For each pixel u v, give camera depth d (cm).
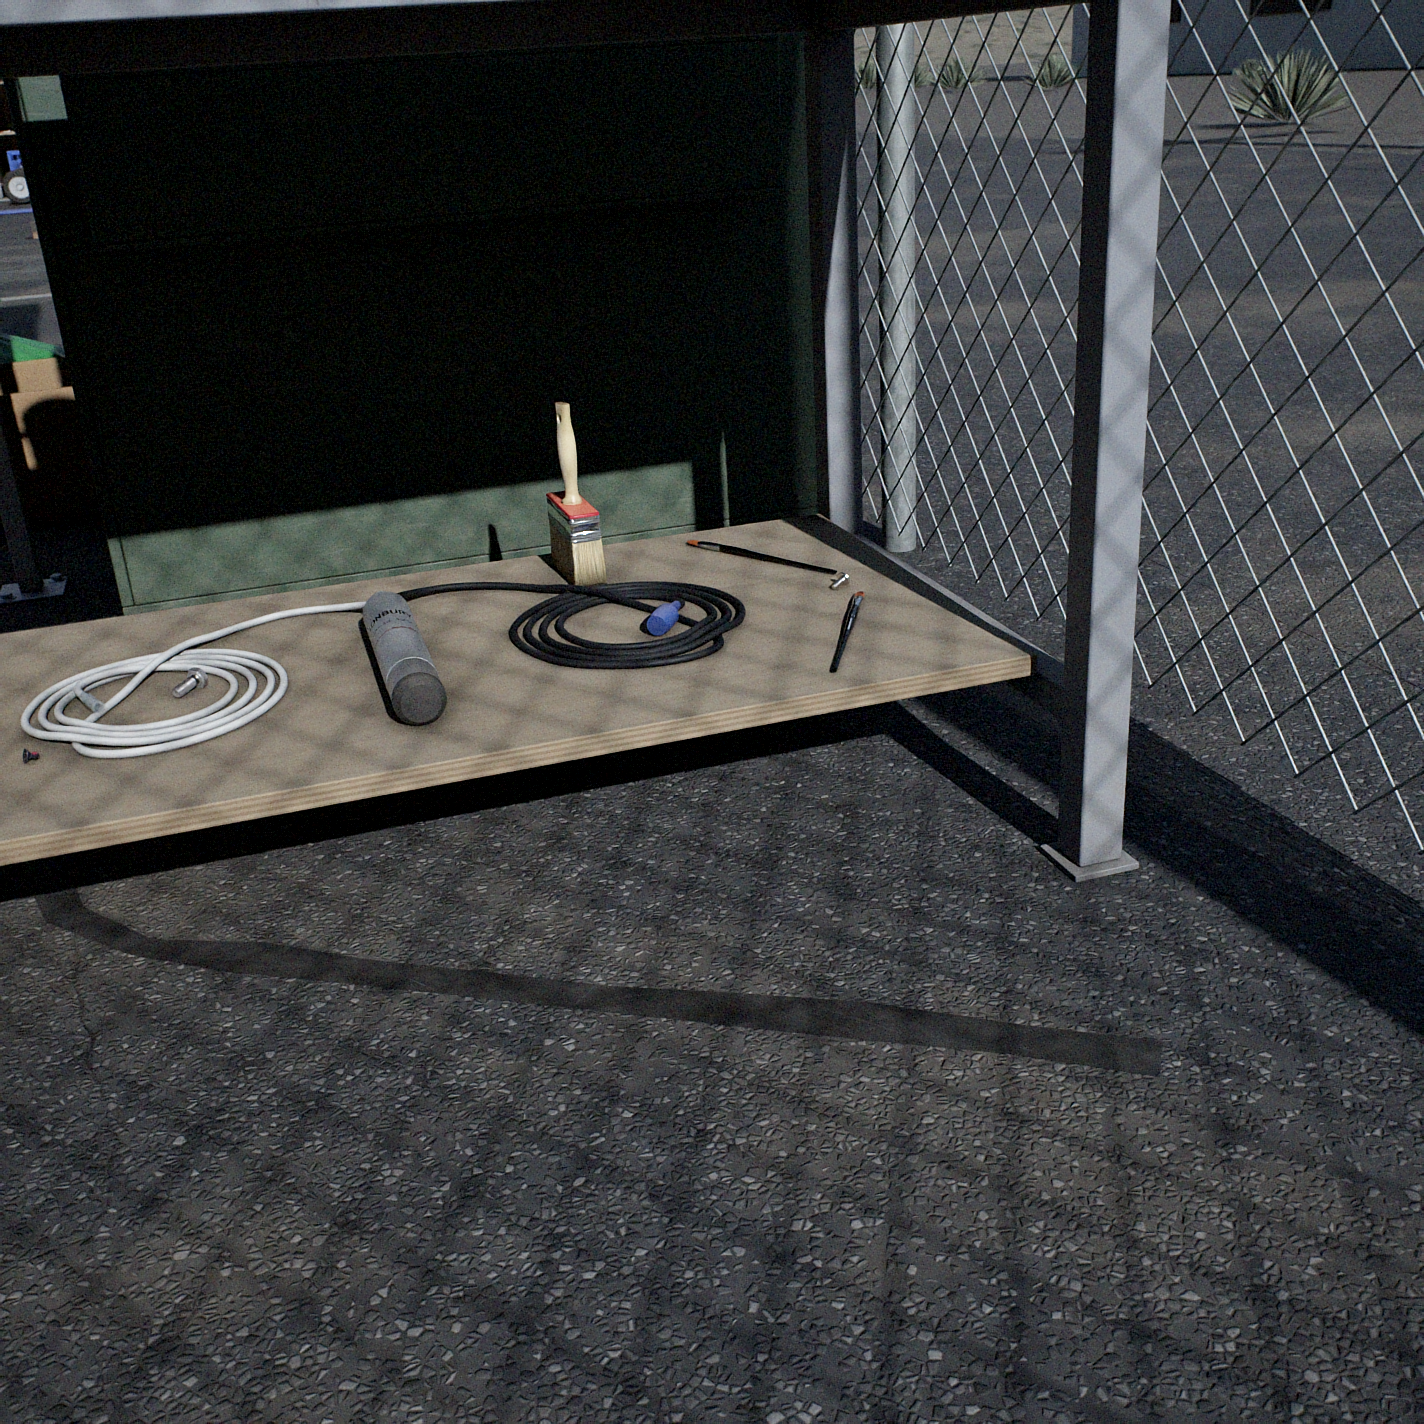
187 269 162.9
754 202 179.4
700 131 164.6
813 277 158.0
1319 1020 104.6
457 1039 108.4
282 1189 94.6
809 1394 77.7
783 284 184.1
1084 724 119.7
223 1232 91.3
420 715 117.6
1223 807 134.3
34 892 132.5
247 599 151.2
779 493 194.1
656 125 163.0
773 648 129.9
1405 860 124.0
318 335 169.6
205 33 131.0
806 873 127.7
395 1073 105.1
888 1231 88.2
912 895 123.4
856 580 145.6
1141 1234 86.8
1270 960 111.7
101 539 240.0
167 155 149.5
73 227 158.1
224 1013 113.3
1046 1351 79.4
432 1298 85.4
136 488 169.5
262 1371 81.2
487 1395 78.8
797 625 134.9
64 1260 89.9
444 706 118.4
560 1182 93.7
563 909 124.6
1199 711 142.3
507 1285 86.0
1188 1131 94.7
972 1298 83.0
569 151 161.2
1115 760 121.5
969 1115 97.4
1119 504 112.8
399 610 132.3
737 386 187.1
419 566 182.9
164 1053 108.9
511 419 179.8
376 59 152.2
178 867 135.4
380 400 174.3
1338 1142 93.0
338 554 179.3
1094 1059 101.9
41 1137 100.8
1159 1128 95.1
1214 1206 88.5
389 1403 78.7
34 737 121.0
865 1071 102.2
